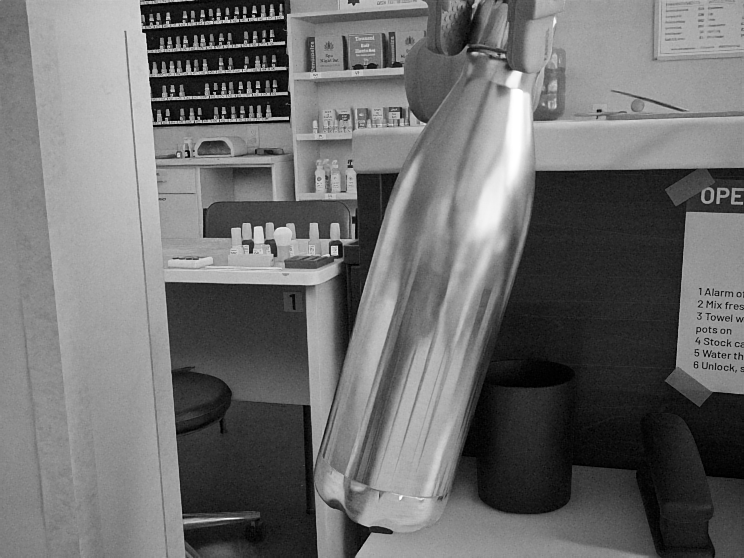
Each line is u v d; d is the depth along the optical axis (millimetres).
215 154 4827
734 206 683
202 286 2253
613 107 4357
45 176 519
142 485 629
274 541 2279
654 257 709
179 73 4942
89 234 564
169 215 4723
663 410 728
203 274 1861
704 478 605
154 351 637
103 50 574
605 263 721
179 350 2307
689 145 523
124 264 602
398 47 4419
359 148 584
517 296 748
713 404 715
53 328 534
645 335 722
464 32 487
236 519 2228
